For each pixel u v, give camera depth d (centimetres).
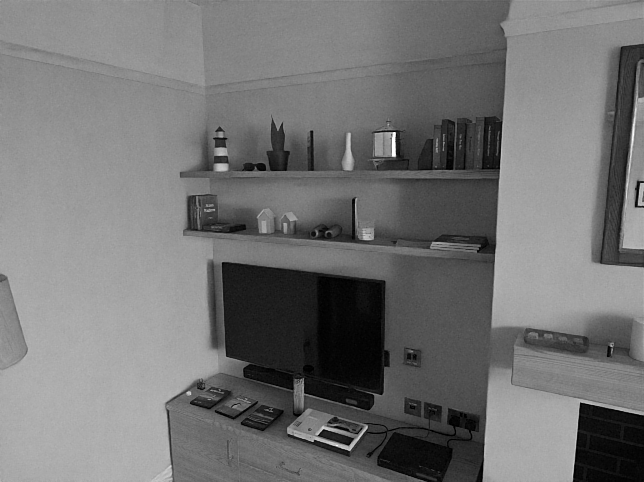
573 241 147.1
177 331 251.2
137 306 226.0
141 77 217.3
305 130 229.4
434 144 178.5
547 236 150.6
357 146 217.1
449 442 207.1
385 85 206.1
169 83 232.6
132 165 217.5
